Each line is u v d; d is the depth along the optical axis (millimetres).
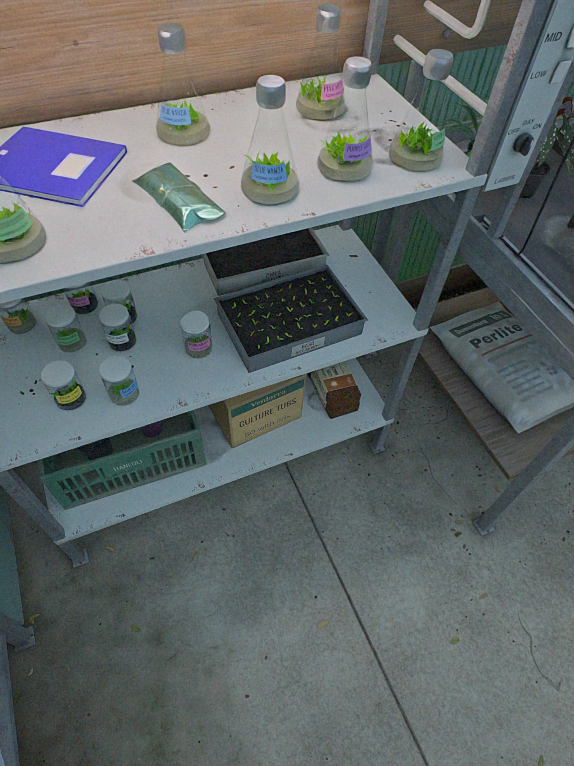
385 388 1951
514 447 1565
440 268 1125
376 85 1139
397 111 1076
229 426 1453
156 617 1462
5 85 955
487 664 1421
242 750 1291
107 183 898
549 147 1172
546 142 1173
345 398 1569
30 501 1185
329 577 1542
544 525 1656
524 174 1019
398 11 1136
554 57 809
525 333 1718
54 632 1431
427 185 927
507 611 1503
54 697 1343
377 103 1093
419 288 2146
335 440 1585
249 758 1283
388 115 1066
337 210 876
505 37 1291
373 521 1647
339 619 1475
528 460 1541
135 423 1110
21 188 859
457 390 1681
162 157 950
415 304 2219
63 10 904
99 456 1471
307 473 1736
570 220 1232
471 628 1473
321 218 874
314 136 1009
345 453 1785
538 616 1498
